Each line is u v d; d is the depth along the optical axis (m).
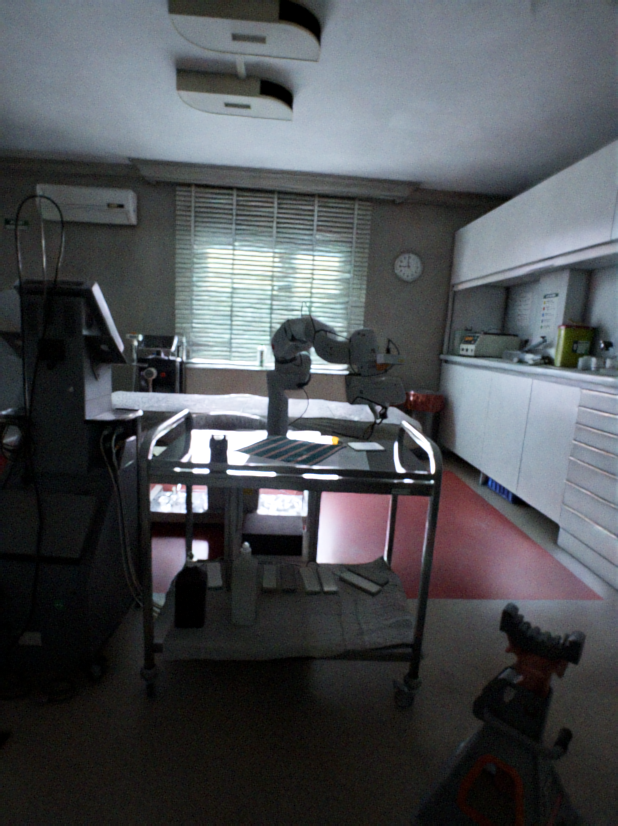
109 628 1.455
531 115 2.663
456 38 2.020
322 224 4.094
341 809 1.039
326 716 1.305
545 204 2.782
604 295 3.031
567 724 1.312
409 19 1.917
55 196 3.775
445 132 2.971
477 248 3.761
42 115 3.005
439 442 4.613
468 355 4.075
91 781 1.065
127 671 1.430
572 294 3.201
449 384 4.273
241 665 1.491
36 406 1.417
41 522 1.339
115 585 1.487
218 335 4.234
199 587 1.319
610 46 1.982
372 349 1.257
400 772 1.141
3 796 1.010
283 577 1.628
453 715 1.331
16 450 1.397
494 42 2.027
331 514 2.822
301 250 4.126
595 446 2.266
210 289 4.148
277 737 1.226
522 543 2.549
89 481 1.446
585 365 2.699
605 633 1.757
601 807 1.063
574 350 3.088
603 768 1.169
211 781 1.089
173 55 2.274
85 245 4.055
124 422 1.456
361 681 1.450
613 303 2.944
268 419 1.922
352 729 1.265
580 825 1.019
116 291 4.152
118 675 1.411
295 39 1.944
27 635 1.324
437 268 4.324
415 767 1.157
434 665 1.540
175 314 4.230
